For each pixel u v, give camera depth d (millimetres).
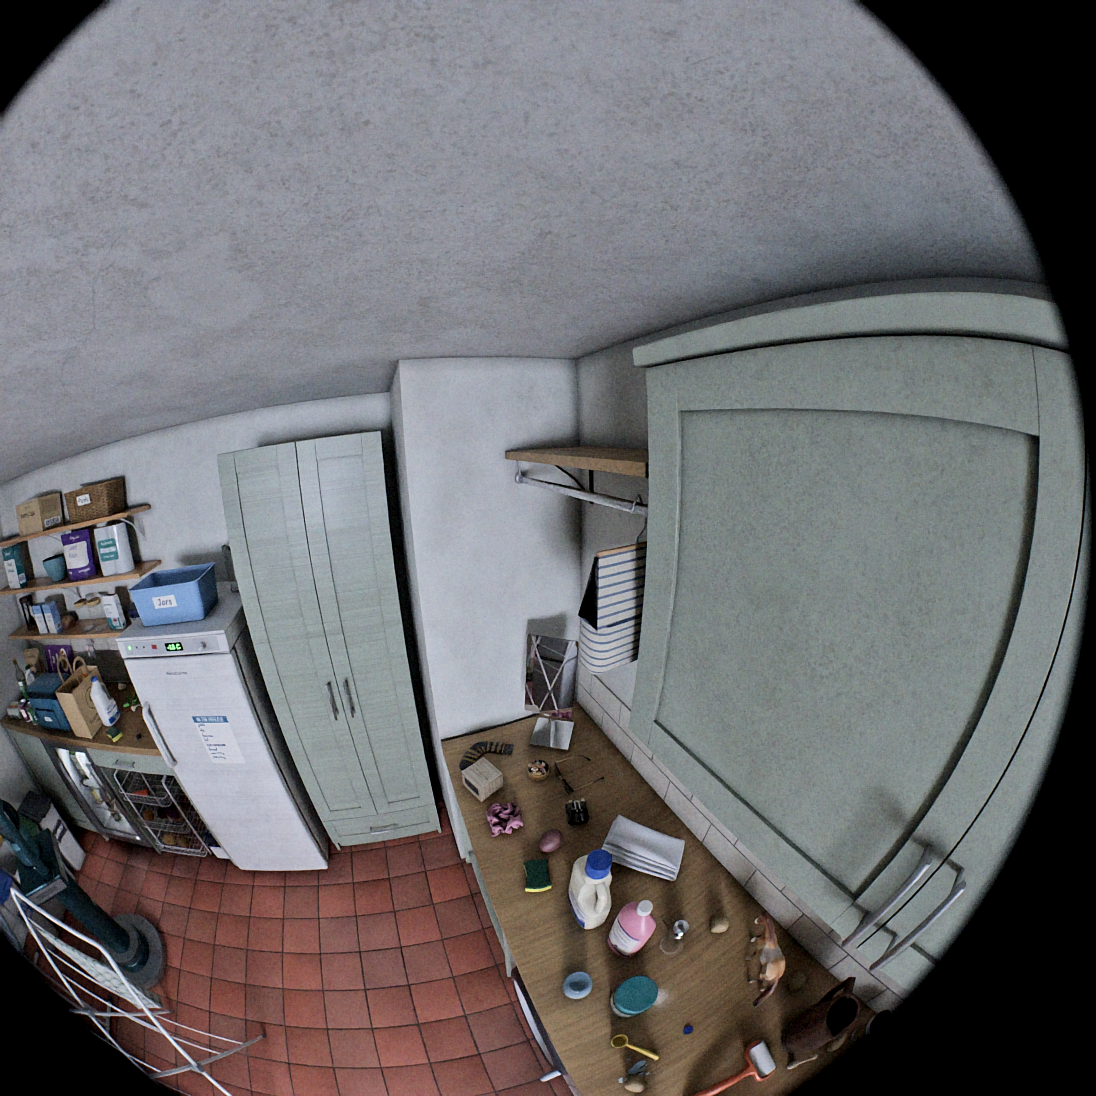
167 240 223
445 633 1246
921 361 132
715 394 386
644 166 231
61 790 813
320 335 692
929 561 151
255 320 522
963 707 89
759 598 360
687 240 356
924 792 103
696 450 442
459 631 1261
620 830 785
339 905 1178
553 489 943
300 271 399
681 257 406
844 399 223
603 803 950
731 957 353
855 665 227
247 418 1496
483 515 1213
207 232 244
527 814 953
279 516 1184
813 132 105
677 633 509
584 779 1060
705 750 440
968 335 76
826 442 257
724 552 412
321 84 125
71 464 1159
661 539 522
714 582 432
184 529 1472
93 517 1115
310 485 1194
